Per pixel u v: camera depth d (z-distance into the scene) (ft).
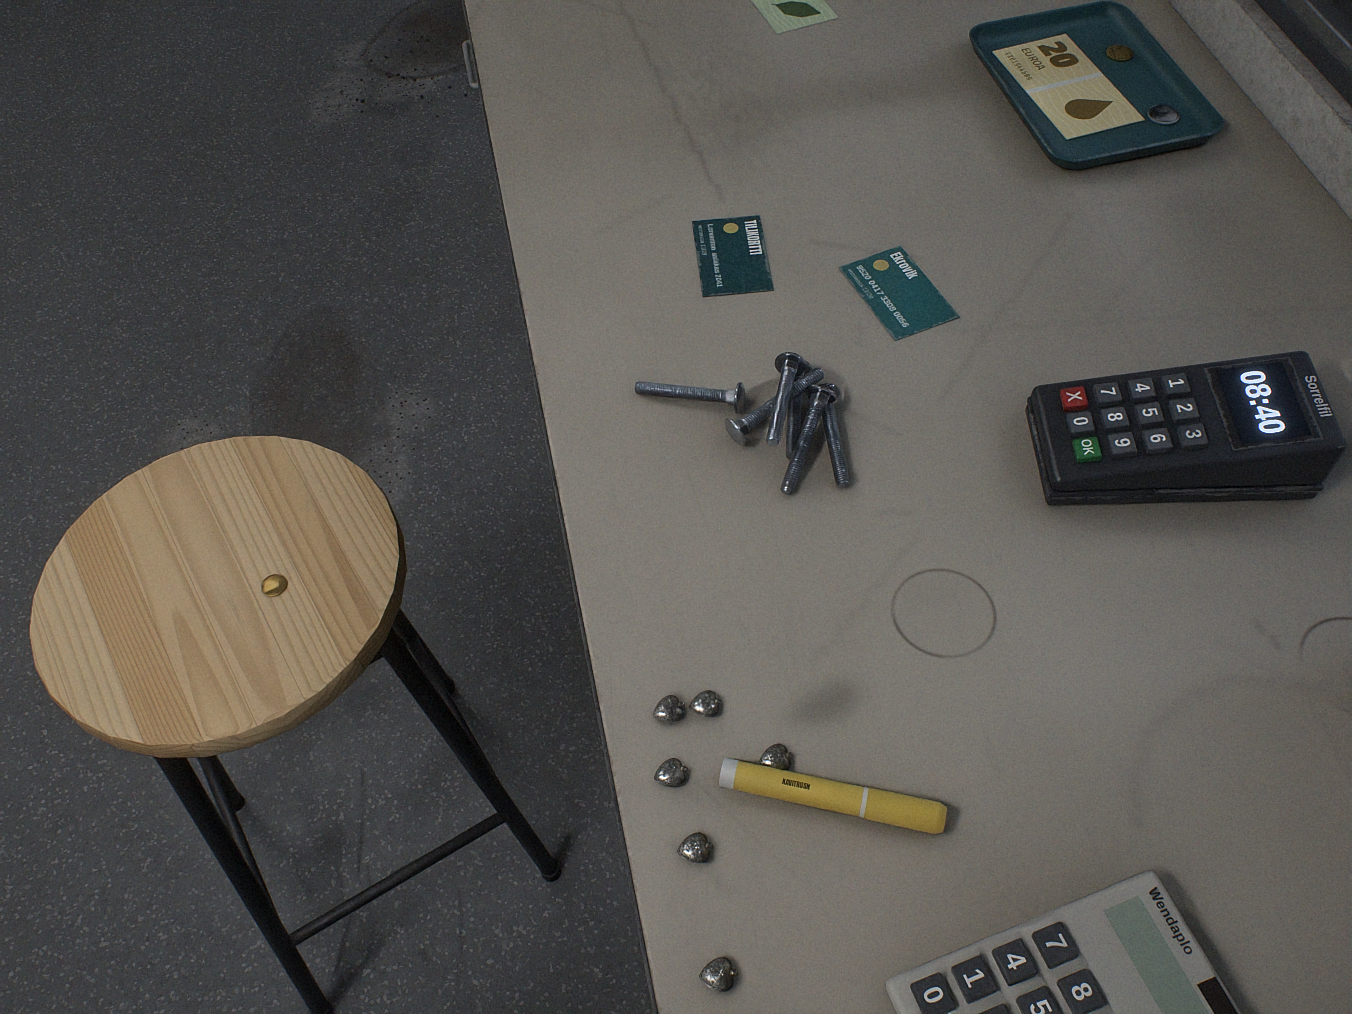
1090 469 2.412
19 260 7.541
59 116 8.429
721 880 2.062
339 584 3.439
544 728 5.475
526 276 2.977
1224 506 2.479
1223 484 2.420
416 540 6.130
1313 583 2.361
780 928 2.010
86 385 6.875
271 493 3.647
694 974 1.971
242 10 9.137
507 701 5.564
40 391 6.863
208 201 7.806
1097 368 2.718
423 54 8.690
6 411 6.782
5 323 7.208
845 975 1.960
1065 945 1.903
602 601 2.406
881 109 3.314
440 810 5.262
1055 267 2.917
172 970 4.903
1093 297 2.851
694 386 2.690
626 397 2.726
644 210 3.105
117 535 3.577
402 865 5.123
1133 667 2.269
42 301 7.309
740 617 2.370
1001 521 2.480
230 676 3.276
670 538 2.490
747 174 3.173
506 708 5.543
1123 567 2.401
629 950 4.873
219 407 6.731
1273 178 3.075
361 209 7.693
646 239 3.039
